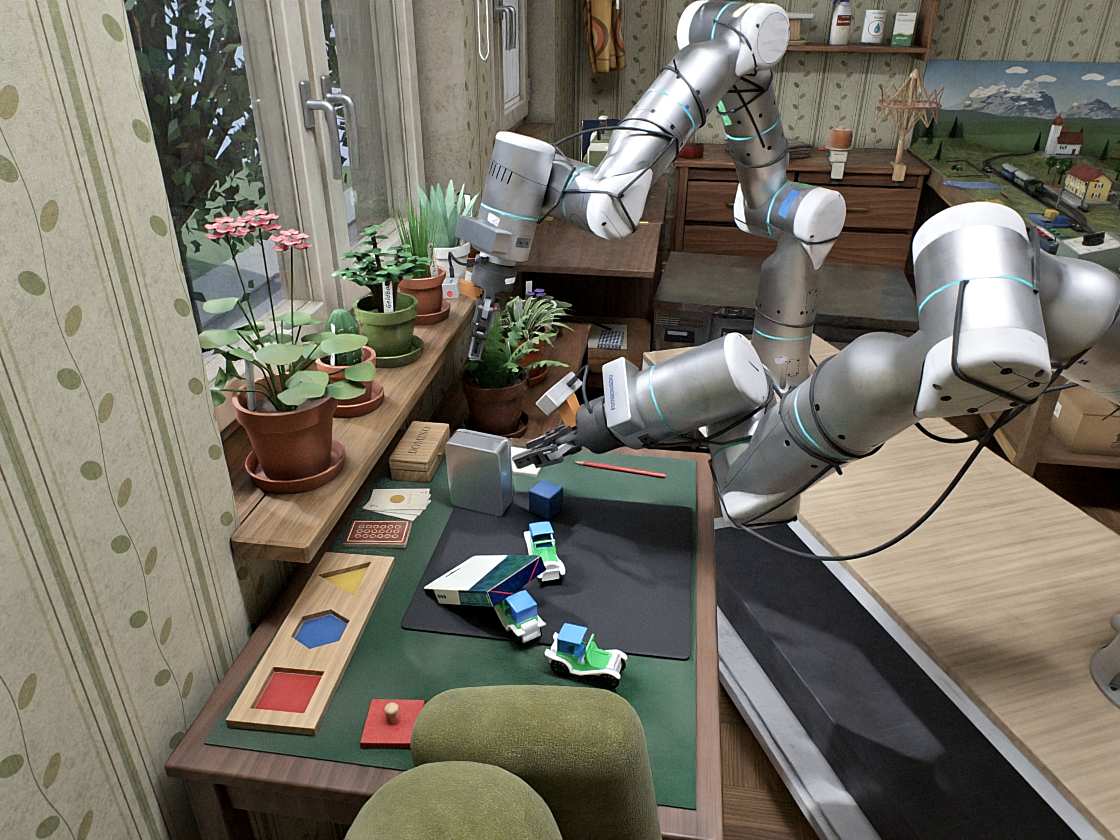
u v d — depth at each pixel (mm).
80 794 754
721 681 1761
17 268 637
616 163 1281
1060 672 1044
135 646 819
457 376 1930
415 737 524
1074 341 756
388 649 1000
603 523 1228
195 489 904
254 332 1019
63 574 711
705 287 2645
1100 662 1037
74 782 745
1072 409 2358
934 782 1380
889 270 2809
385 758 860
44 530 685
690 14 1400
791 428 904
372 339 1398
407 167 1882
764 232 1661
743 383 975
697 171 3352
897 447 1548
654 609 1061
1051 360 780
